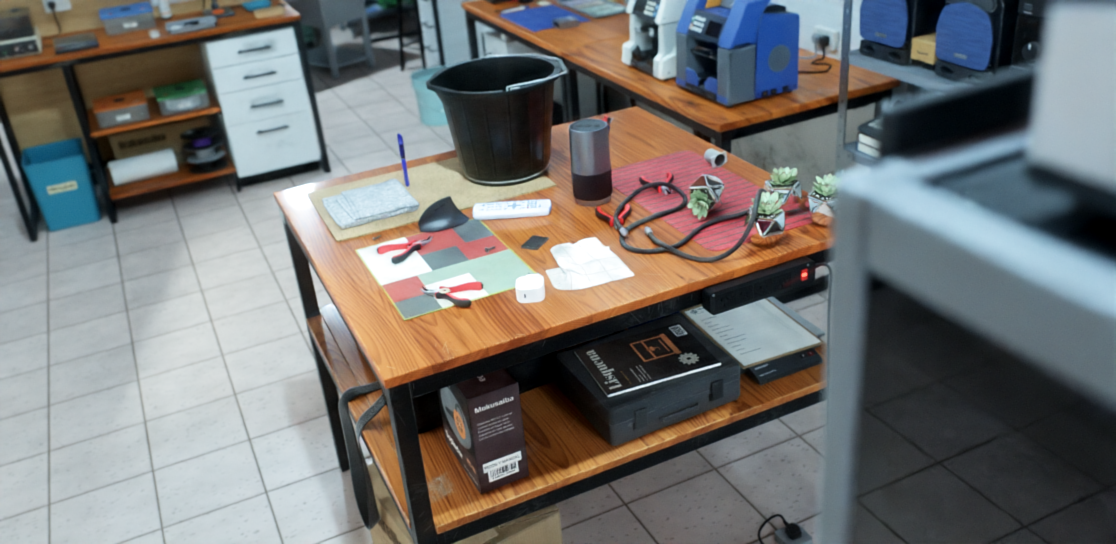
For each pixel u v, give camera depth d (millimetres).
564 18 4571
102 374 3651
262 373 3560
